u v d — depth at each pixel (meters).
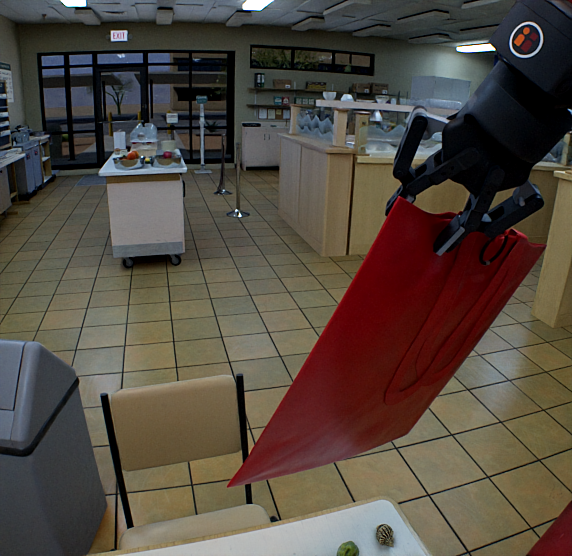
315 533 0.795
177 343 2.894
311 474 1.904
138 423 1.086
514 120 0.301
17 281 3.698
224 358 2.756
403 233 0.401
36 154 6.957
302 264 4.331
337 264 4.371
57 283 3.696
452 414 2.304
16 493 1.164
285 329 3.131
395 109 5.807
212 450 1.169
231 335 3.023
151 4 6.490
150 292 3.608
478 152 0.347
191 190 7.418
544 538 0.404
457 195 4.737
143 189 3.776
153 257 4.370
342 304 0.423
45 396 1.213
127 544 1.053
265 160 9.462
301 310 3.419
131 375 2.531
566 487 1.793
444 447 2.068
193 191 7.345
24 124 8.069
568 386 2.527
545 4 0.240
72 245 4.644
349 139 7.599
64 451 1.317
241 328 3.119
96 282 3.751
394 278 0.428
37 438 1.149
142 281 3.810
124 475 1.828
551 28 0.242
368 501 0.871
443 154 0.360
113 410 1.059
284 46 9.146
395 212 0.383
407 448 2.066
